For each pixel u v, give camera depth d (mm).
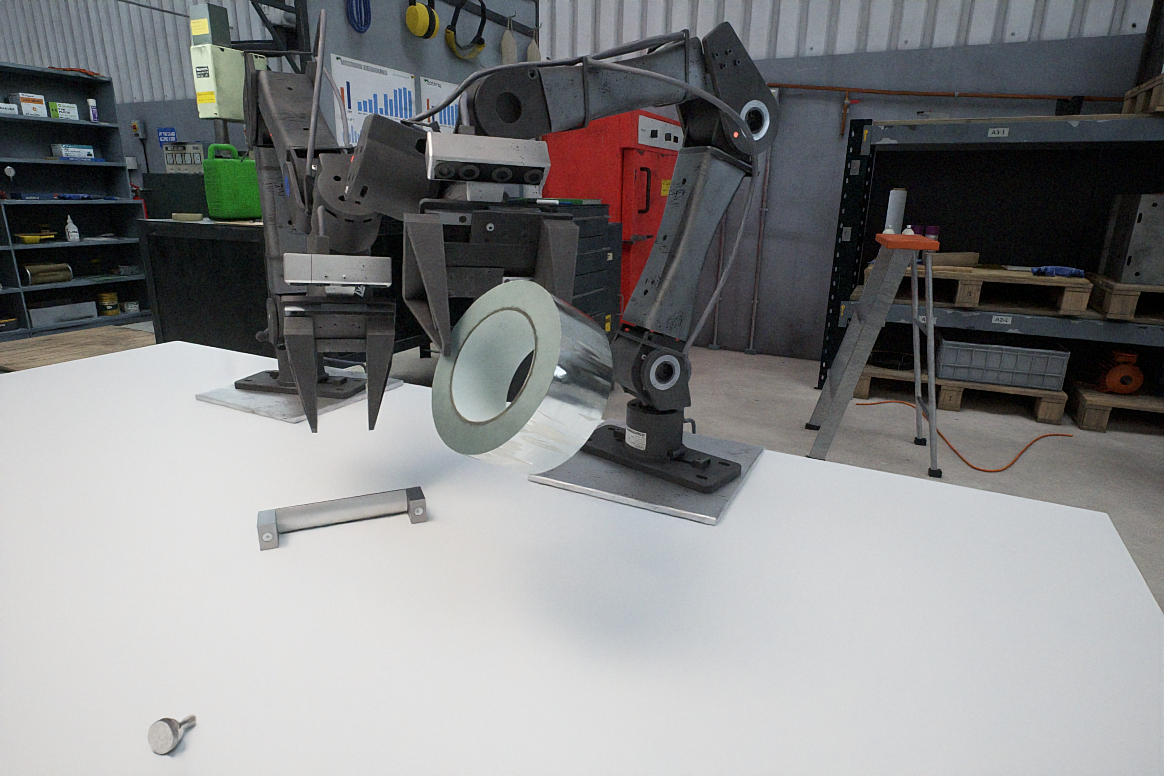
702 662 438
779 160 4121
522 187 3343
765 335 4428
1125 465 2702
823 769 358
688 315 685
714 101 559
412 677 420
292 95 770
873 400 3504
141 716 386
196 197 4218
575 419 400
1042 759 367
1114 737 383
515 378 2650
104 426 844
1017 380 3247
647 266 697
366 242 627
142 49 6525
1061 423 3195
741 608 496
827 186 4035
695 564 554
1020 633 473
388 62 2426
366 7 2242
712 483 666
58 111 4668
